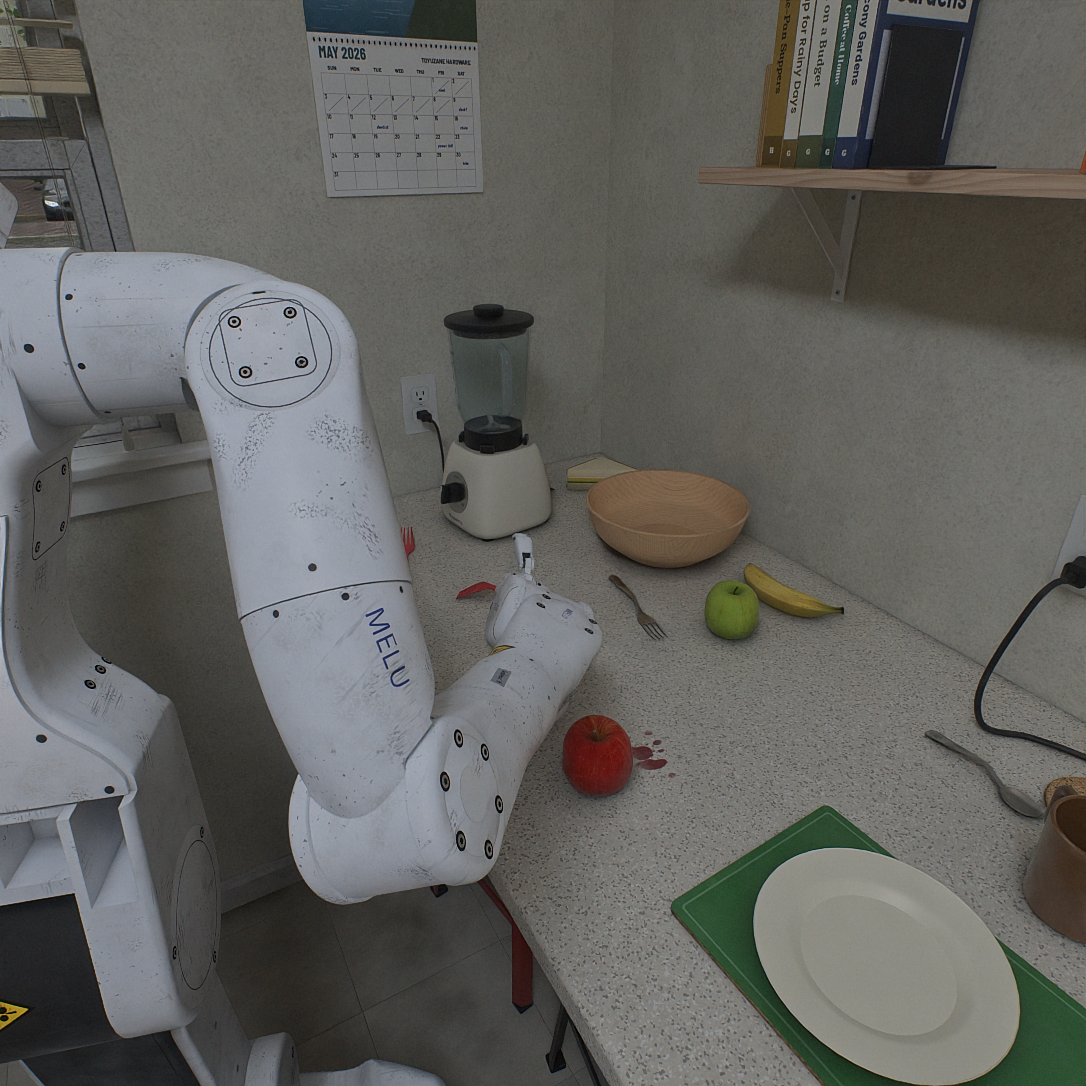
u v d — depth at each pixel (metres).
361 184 1.225
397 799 0.376
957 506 0.967
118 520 1.250
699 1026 0.579
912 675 0.964
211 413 0.397
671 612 1.099
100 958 0.512
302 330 0.416
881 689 0.939
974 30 0.819
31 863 0.527
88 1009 0.520
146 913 0.511
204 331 0.407
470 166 1.300
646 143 1.325
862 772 0.814
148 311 0.410
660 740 0.859
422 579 1.189
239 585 0.384
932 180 0.707
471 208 1.335
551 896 0.681
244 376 0.405
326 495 0.385
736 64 1.112
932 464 0.984
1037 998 0.590
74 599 1.266
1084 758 0.824
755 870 0.697
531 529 1.344
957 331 0.913
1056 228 0.794
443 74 1.220
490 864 0.401
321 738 0.371
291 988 1.526
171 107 1.065
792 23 0.813
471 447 1.284
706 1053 0.561
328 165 1.190
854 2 0.746
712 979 0.611
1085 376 0.803
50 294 0.399
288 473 0.385
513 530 1.307
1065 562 0.860
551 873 0.702
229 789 1.570
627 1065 0.554
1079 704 0.889
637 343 1.484
